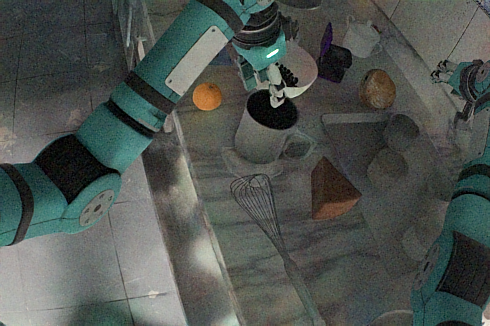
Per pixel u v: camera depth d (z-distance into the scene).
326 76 1.011
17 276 1.360
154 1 1.062
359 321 0.671
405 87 1.101
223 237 0.710
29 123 1.772
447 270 0.356
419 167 0.923
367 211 0.811
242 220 0.738
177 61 0.437
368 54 1.117
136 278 1.500
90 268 1.473
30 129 1.755
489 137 0.451
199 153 0.801
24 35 2.105
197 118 0.850
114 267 1.502
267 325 0.634
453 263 0.355
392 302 0.706
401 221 0.817
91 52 2.131
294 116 0.781
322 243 0.748
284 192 0.794
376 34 1.094
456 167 0.965
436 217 0.846
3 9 2.218
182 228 1.450
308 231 0.756
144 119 0.443
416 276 0.417
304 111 0.937
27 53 2.026
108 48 2.177
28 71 1.952
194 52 0.441
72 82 1.977
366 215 0.803
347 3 1.310
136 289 1.475
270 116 0.837
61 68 2.016
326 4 1.265
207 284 1.351
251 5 0.447
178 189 1.538
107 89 2.002
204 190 0.755
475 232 0.396
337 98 0.993
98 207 0.450
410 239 0.754
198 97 0.835
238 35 0.517
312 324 0.651
